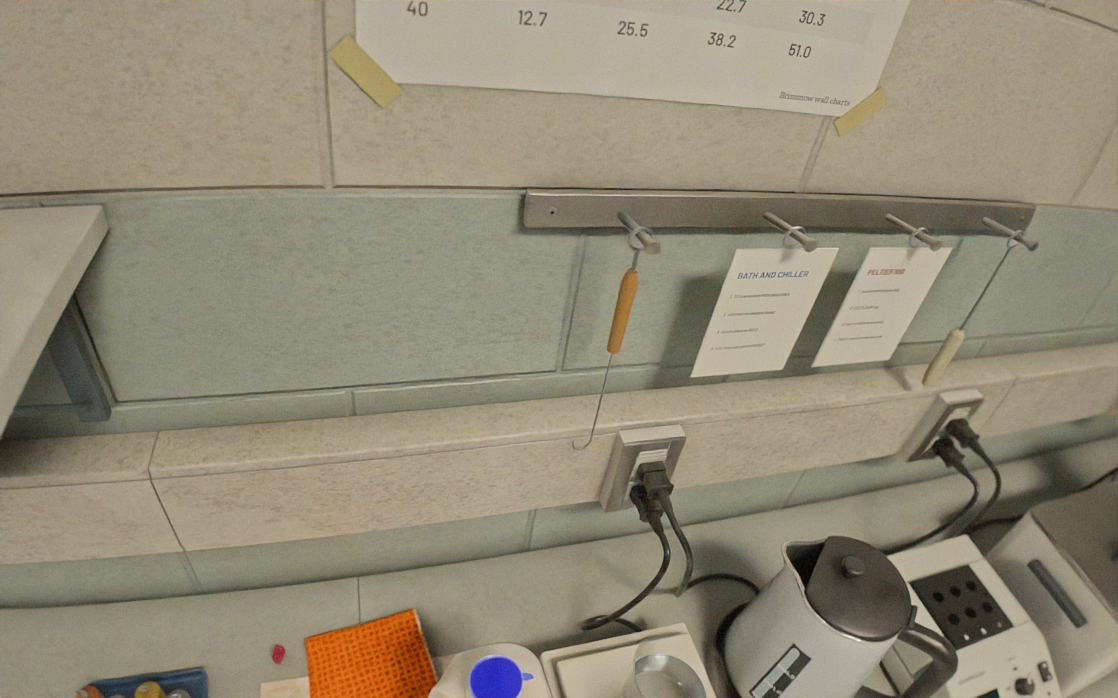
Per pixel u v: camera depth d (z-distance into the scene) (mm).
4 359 277
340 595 735
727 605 800
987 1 487
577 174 496
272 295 491
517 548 823
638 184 517
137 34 350
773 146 528
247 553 686
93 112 369
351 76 402
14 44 329
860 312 602
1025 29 515
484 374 607
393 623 705
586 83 449
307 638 678
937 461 1010
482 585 775
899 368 787
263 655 662
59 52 341
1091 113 602
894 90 523
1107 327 902
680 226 534
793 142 531
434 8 390
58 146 375
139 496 521
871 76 506
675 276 592
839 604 574
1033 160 623
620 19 426
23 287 321
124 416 523
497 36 412
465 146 456
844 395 727
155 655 637
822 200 557
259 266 472
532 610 758
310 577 746
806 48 475
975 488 751
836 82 501
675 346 655
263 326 506
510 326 577
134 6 340
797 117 516
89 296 446
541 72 435
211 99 387
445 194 476
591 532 847
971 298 745
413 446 576
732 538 885
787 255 527
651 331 631
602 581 803
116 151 389
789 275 543
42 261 341
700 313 633
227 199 432
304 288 495
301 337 523
